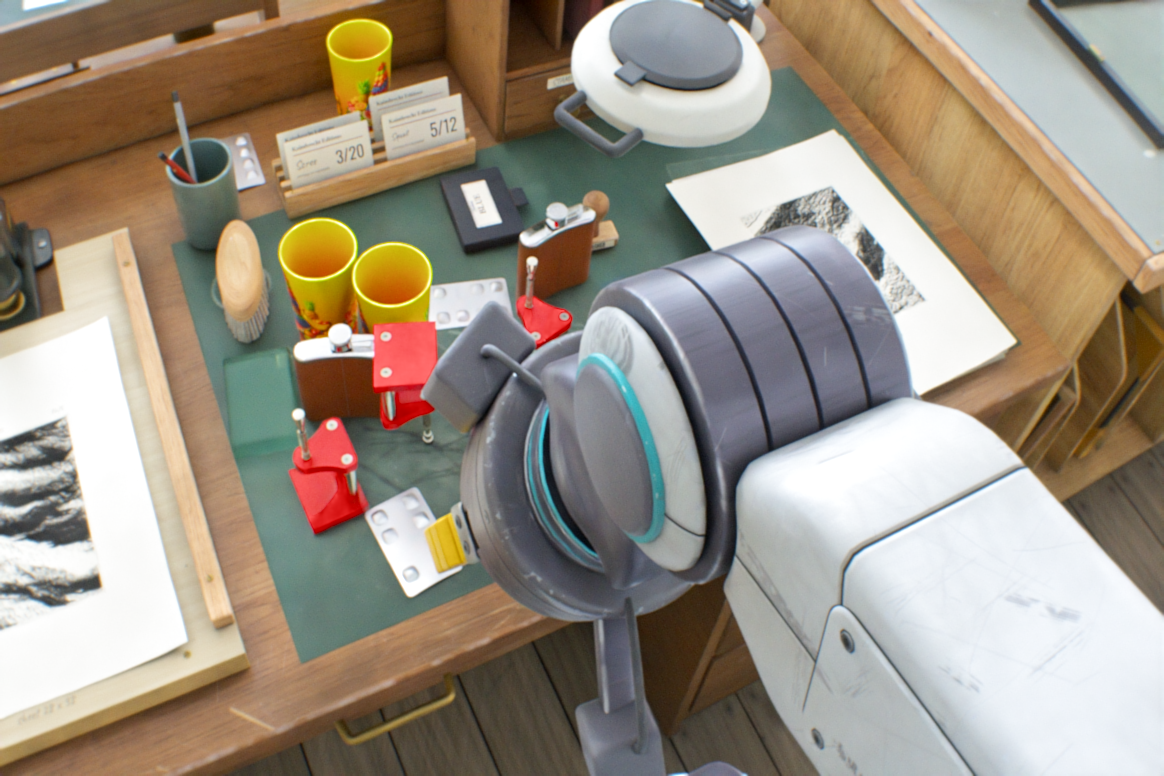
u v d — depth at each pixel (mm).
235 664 901
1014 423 1435
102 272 1127
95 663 871
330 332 997
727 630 1392
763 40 1533
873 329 219
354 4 1314
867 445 197
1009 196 1322
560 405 285
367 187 1259
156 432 1015
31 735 827
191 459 1036
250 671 915
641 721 317
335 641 940
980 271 1293
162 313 1139
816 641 190
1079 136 1236
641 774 331
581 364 236
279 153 1302
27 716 836
